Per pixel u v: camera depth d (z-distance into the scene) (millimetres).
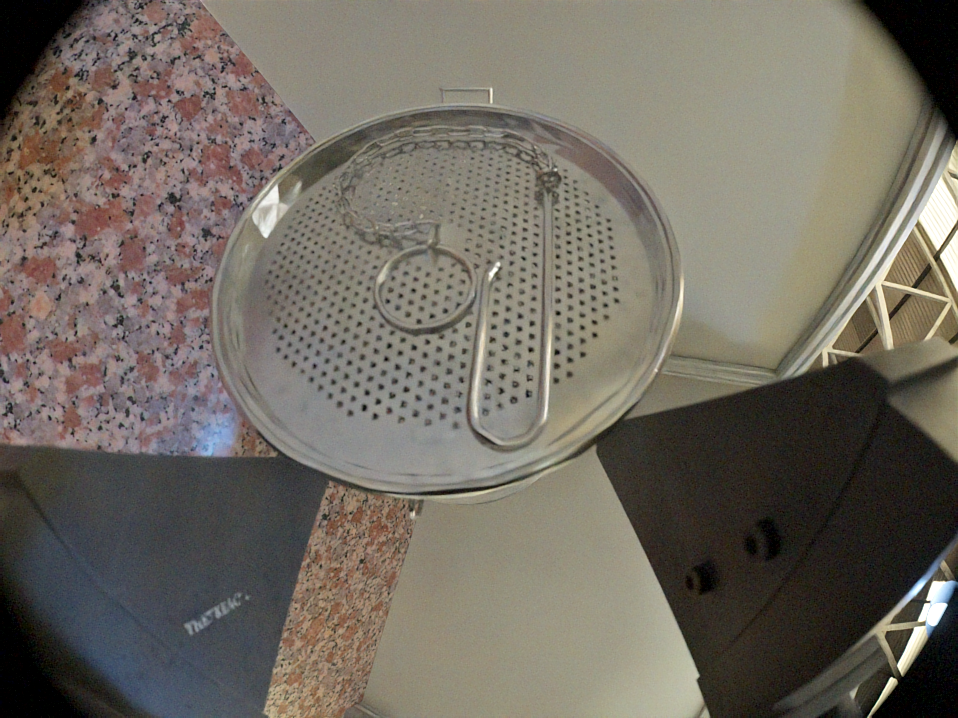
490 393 79
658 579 72
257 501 73
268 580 69
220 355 80
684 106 254
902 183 179
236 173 331
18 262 150
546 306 84
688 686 448
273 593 69
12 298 150
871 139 176
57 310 191
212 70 264
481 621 629
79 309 211
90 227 206
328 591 530
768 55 174
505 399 79
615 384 79
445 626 645
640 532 83
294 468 94
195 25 223
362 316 88
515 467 68
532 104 307
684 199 350
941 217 2199
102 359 236
